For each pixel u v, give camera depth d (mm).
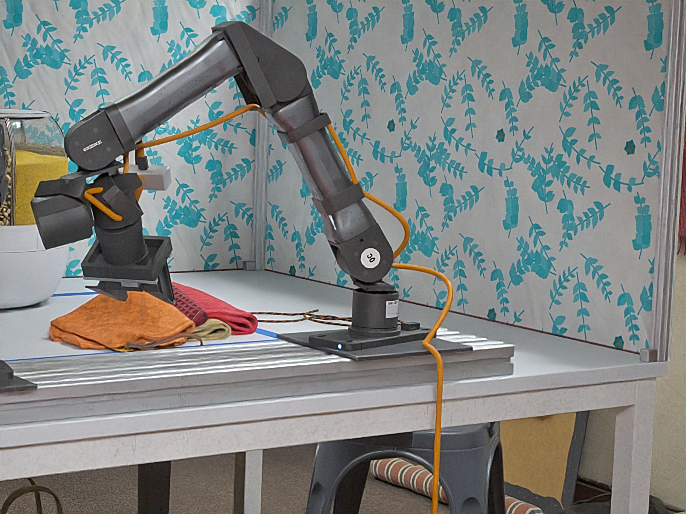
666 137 2450
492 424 3783
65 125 3088
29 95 3041
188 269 3272
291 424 2125
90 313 2478
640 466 2494
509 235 2759
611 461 4788
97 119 2130
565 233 2652
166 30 3185
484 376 2303
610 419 4786
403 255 2987
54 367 2060
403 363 2219
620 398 2454
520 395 2341
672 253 2467
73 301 2844
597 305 2601
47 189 2149
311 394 2142
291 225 3268
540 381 2346
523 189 2728
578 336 2637
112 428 1967
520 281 2741
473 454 3731
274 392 2107
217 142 3276
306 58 3207
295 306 2884
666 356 2484
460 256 2861
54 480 4961
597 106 2586
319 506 3789
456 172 2862
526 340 2623
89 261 2212
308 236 3223
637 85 2517
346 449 3750
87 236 2148
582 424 4736
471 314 2843
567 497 4746
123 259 2184
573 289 2642
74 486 4902
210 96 3256
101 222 2156
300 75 2171
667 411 4600
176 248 3251
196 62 2150
